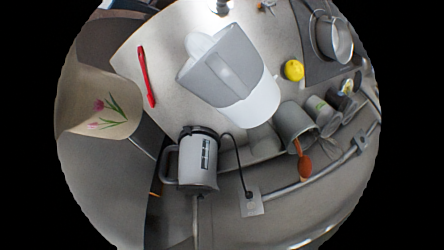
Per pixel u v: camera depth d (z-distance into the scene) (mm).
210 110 389
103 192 176
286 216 264
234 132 463
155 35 222
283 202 310
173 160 722
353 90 307
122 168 291
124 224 172
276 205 315
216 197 440
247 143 515
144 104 355
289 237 192
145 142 451
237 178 474
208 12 199
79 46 128
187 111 386
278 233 226
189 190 294
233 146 522
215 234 307
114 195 209
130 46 224
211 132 426
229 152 526
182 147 390
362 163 172
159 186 597
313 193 269
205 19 211
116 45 358
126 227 170
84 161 157
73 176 91
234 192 429
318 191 261
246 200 350
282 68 298
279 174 401
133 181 310
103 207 144
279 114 366
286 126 321
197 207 356
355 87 296
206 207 418
